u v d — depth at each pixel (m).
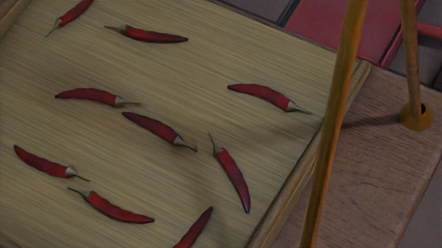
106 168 0.887
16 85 0.946
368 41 1.519
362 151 0.875
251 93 0.909
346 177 0.863
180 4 0.977
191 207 0.858
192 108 0.911
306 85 0.912
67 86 0.939
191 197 0.863
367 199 0.850
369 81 0.912
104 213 0.857
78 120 0.917
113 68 0.944
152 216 0.857
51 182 0.886
